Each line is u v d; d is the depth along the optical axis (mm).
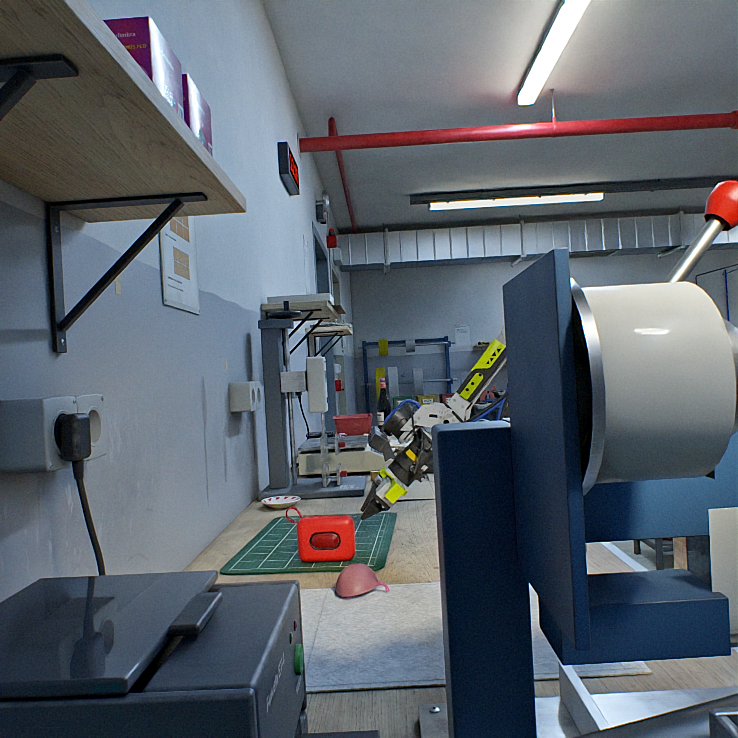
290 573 1143
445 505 462
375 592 1008
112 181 714
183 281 1304
